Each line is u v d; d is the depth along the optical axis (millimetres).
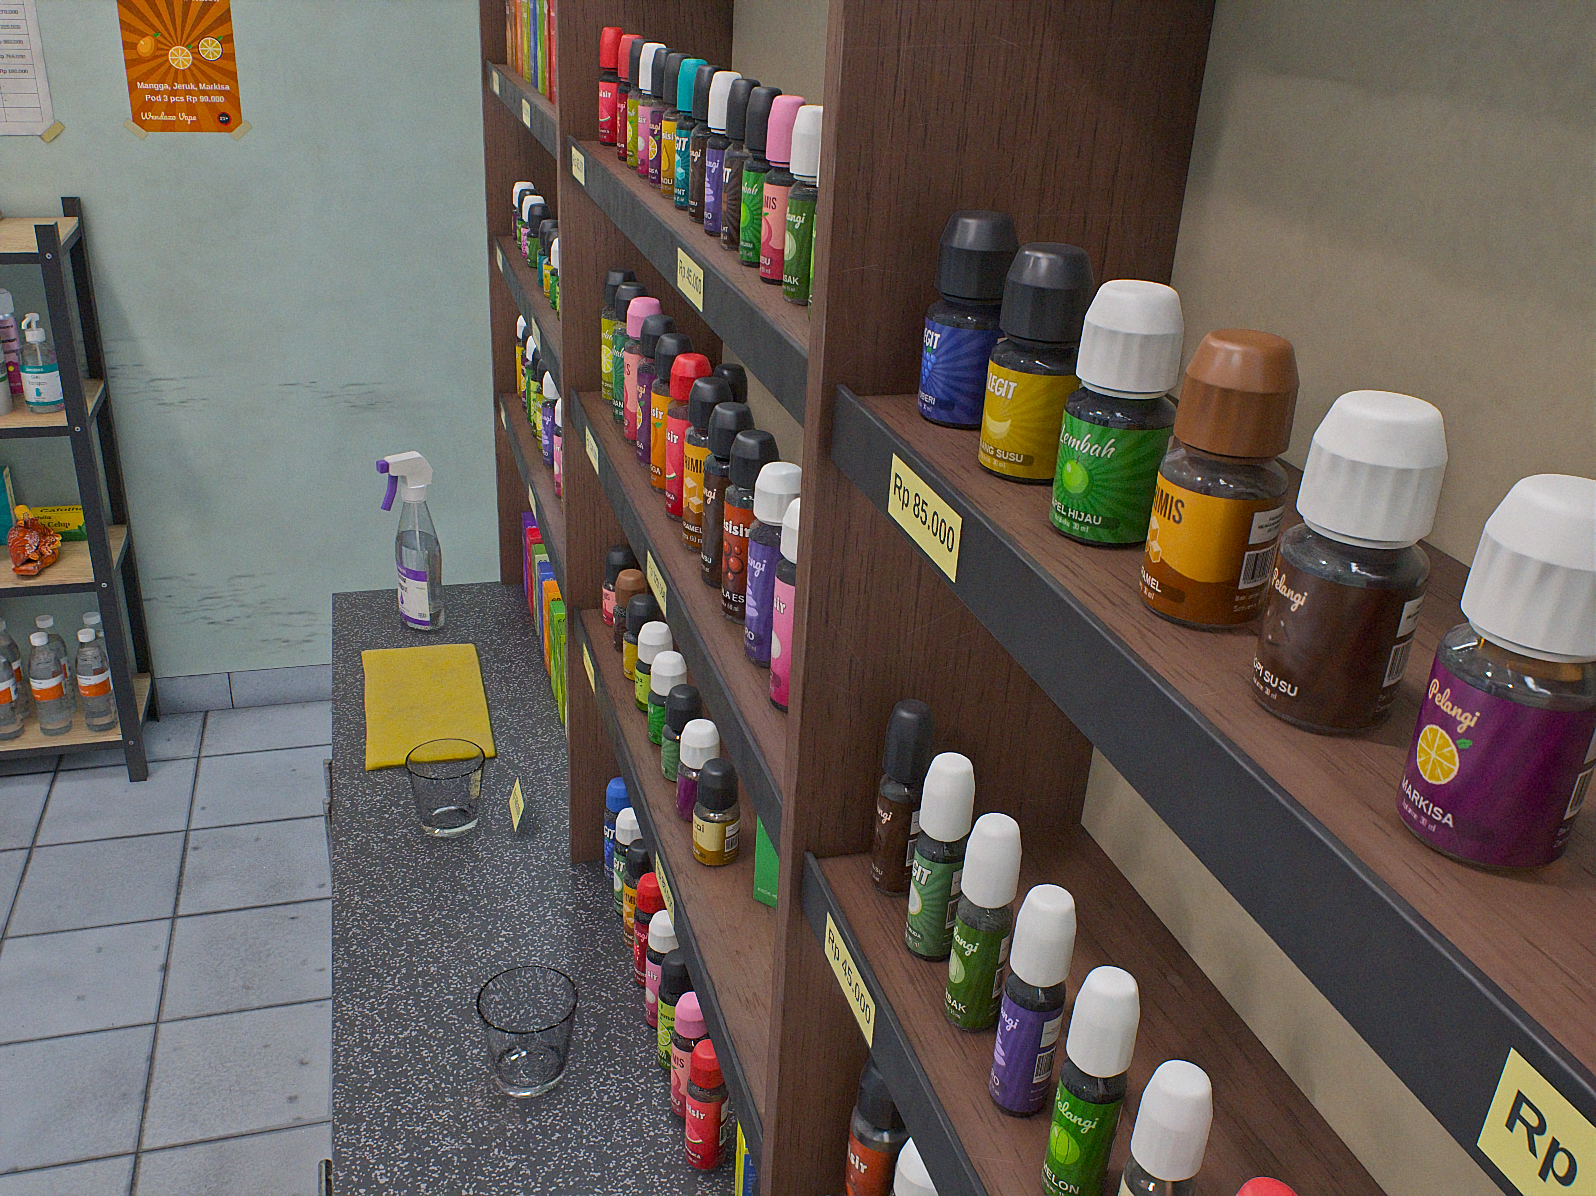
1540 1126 228
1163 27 525
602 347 1231
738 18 1166
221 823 2990
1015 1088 502
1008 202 538
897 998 562
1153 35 526
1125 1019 436
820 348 543
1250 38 509
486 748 1687
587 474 1315
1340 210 470
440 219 3083
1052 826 679
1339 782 308
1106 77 527
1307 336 492
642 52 984
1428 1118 461
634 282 1167
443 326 3183
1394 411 302
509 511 2074
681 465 986
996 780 657
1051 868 648
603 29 1130
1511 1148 234
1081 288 446
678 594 885
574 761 1443
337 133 2951
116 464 3102
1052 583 385
